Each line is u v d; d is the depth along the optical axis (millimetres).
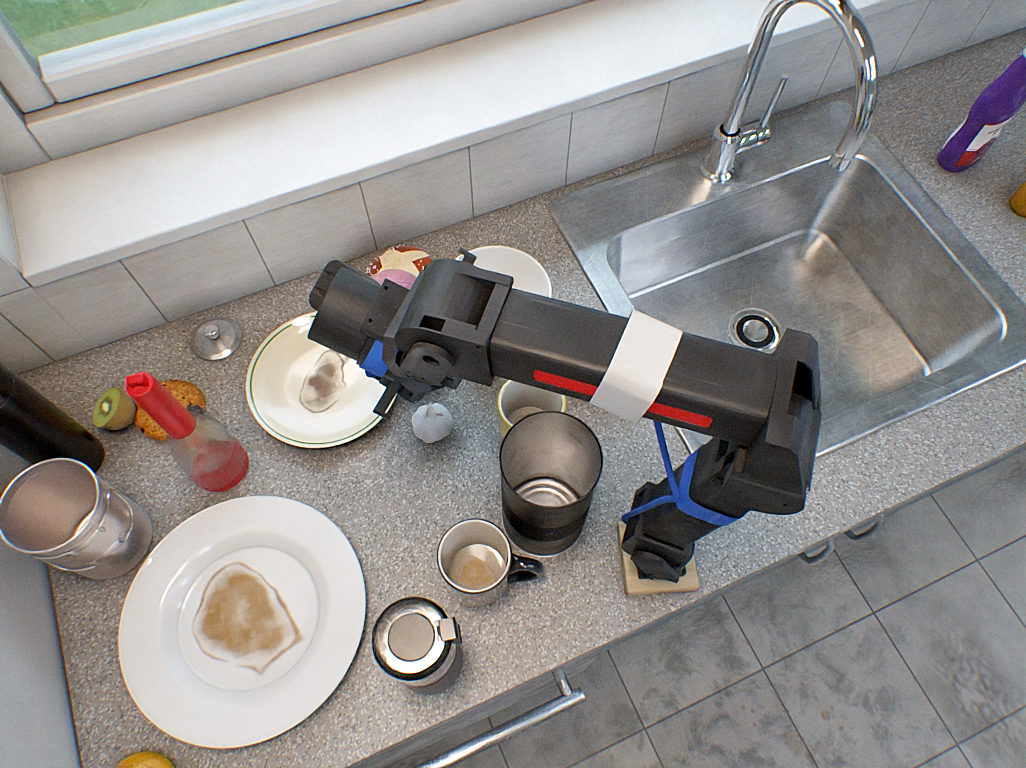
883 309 1255
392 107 986
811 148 1186
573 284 1071
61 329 962
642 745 1626
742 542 907
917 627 1741
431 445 959
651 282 1260
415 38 1014
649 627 1536
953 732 1643
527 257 1010
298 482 936
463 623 862
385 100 991
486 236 1107
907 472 949
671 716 1652
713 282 1278
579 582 884
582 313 512
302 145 955
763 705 1664
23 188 920
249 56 948
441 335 504
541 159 1075
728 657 1708
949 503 1875
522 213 1127
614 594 878
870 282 1265
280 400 977
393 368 559
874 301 1263
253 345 1022
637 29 1057
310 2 935
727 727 1643
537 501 924
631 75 1016
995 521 1855
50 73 876
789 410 534
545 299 519
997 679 1692
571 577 886
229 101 977
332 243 1039
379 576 885
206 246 946
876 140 1193
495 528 815
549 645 852
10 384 769
